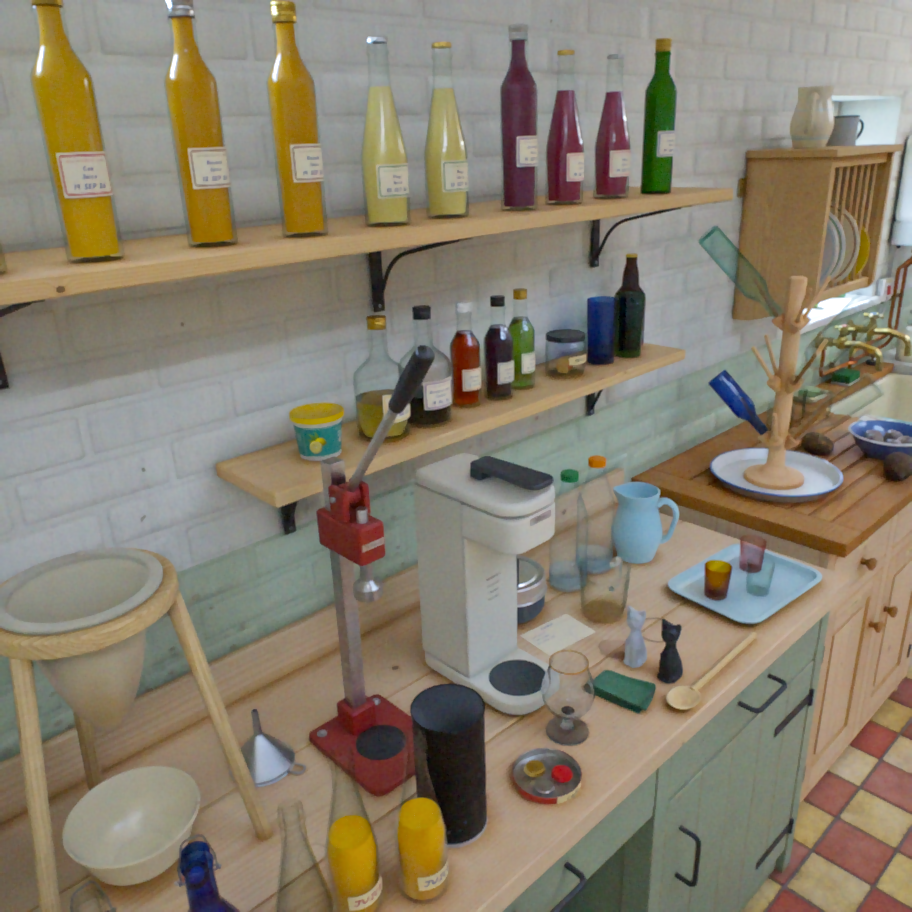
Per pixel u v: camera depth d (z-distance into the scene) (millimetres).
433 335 1571
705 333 2286
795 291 1941
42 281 813
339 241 1046
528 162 1302
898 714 2591
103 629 875
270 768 1242
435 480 1328
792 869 2064
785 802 1926
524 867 1080
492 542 1260
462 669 1422
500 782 1223
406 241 1122
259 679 1446
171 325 1198
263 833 1133
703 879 1663
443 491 1316
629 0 1725
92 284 847
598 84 1718
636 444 2181
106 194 880
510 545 1240
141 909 1040
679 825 1500
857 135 2302
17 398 1076
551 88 1624
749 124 2174
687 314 2194
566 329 1721
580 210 1362
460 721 1152
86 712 971
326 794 1213
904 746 2457
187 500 1288
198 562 1332
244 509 1367
